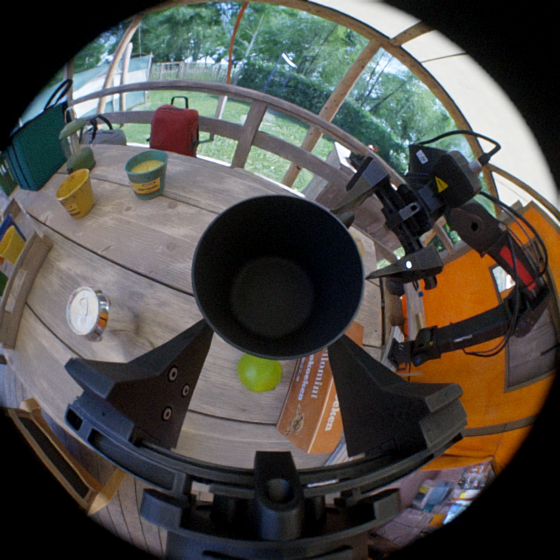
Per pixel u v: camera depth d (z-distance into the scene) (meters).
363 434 0.051
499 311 0.120
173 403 0.056
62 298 0.166
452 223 0.132
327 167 0.765
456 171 0.069
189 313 0.273
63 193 0.160
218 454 0.189
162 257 0.288
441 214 0.153
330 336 0.076
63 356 0.133
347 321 0.075
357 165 0.155
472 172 0.057
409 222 0.143
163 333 0.244
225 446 0.201
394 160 3.017
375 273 0.124
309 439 0.163
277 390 0.276
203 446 0.188
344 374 0.078
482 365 0.458
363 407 0.057
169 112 0.401
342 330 0.072
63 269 0.180
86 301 0.116
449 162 0.071
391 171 0.630
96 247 0.232
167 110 0.393
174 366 0.058
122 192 0.291
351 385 0.070
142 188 0.271
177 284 0.283
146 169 0.272
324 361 0.236
